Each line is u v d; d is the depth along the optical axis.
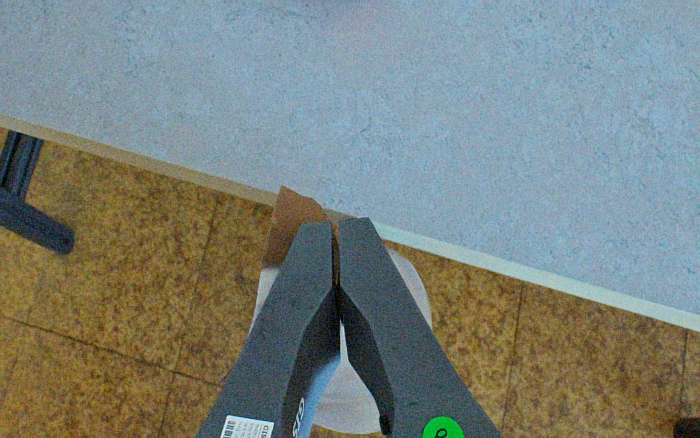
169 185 1.225
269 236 0.189
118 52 0.387
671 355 1.120
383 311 0.155
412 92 0.373
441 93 0.373
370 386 0.169
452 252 0.368
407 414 0.136
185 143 0.372
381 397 0.157
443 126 0.368
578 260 0.348
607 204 0.354
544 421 1.104
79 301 1.182
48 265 1.200
